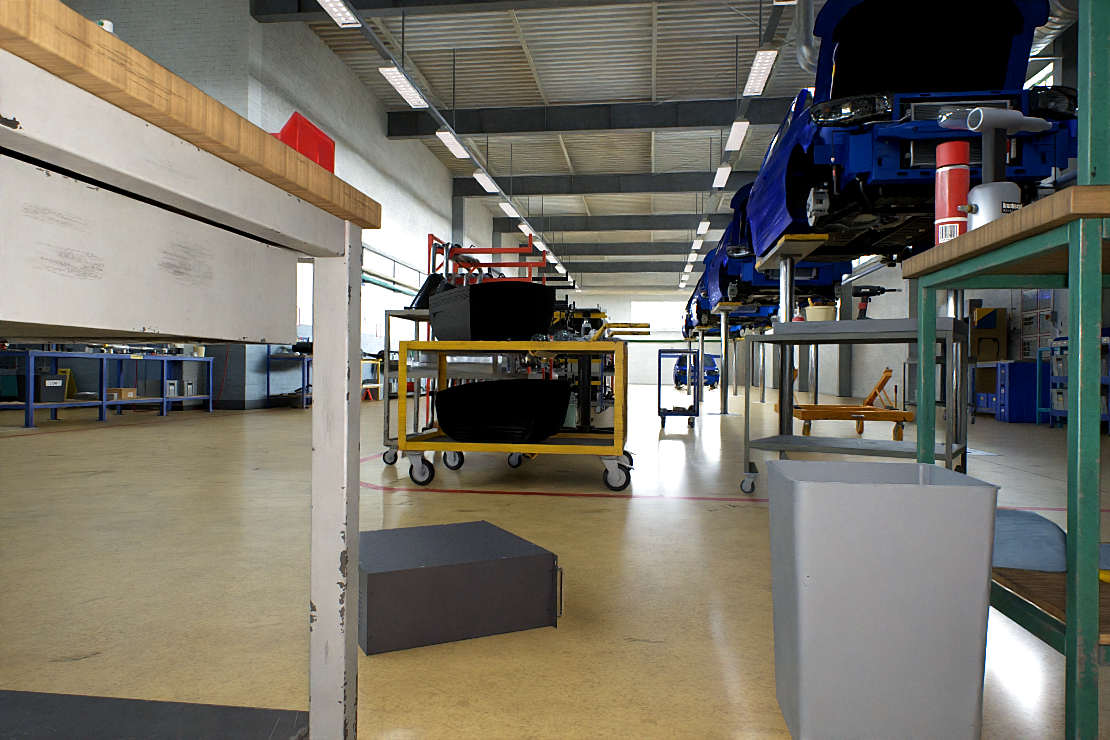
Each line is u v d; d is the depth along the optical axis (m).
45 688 1.448
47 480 4.134
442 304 4.112
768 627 1.837
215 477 4.310
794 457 5.646
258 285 0.878
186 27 11.769
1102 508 3.560
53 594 2.050
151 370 11.264
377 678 1.509
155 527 2.931
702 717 1.351
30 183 0.555
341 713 0.997
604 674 1.540
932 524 1.142
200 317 0.766
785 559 1.273
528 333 4.240
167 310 0.713
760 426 9.015
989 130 1.465
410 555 1.795
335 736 0.998
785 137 5.698
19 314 0.546
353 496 1.022
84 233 0.608
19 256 0.546
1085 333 1.062
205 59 11.727
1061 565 1.403
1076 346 1.069
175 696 1.418
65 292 0.589
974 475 4.710
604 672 1.551
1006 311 12.188
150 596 2.040
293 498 3.626
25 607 1.936
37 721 1.013
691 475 4.586
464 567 1.730
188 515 3.179
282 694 1.431
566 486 4.093
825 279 9.794
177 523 3.011
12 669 1.537
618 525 3.054
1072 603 1.073
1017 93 4.472
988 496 1.130
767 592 2.132
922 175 4.631
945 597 1.143
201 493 3.748
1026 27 4.994
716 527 3.032
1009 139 4.476
